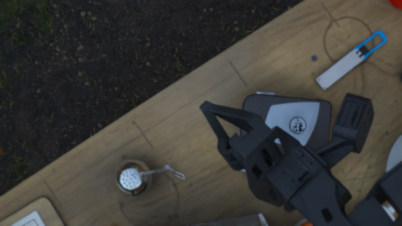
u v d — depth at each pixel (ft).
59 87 5.934
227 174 3.101
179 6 5.943
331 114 3.103
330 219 2.155
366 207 2.012
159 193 3.104
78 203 3.109
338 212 2.019
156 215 3.100
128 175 2.933
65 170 3.116
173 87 3.122
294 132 2.921
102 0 5.962
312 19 3.122
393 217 2.914
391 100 3.100
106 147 3.117
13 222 3.091
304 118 2.924
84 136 5.913
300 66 3.115
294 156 2.186
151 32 5.941
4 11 5.969
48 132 5.919
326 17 3.121
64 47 5.948
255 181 2.165
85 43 5.945
